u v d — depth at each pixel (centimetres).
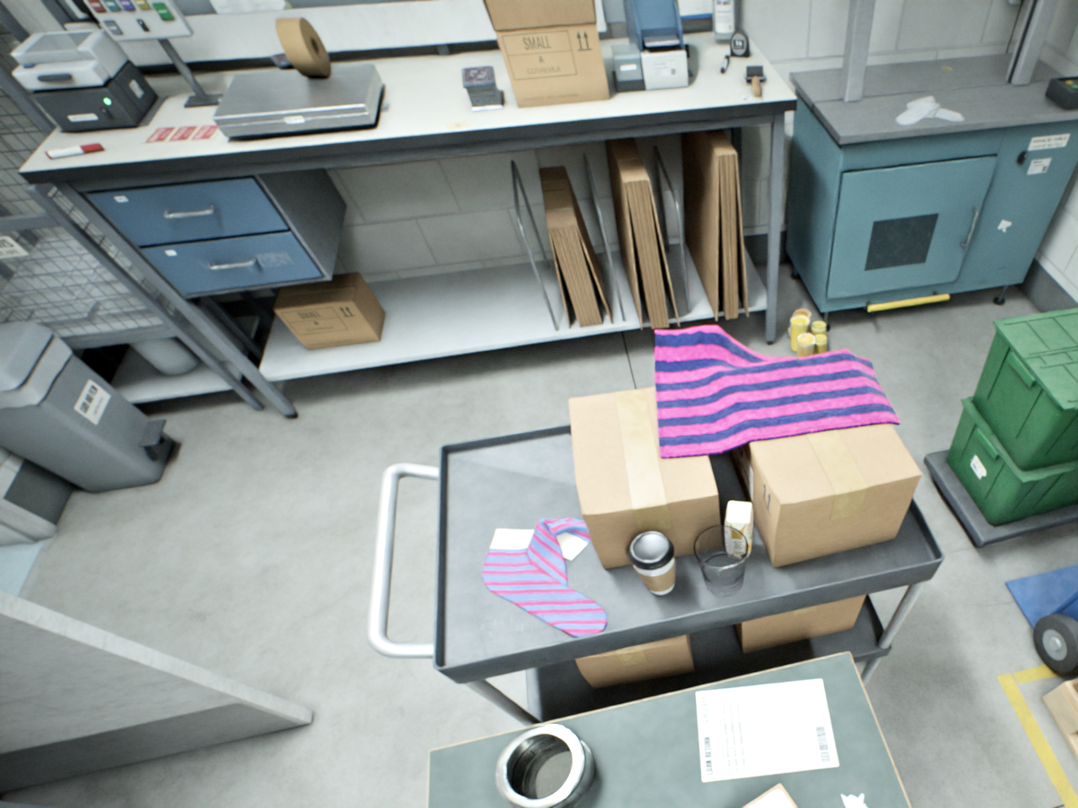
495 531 88.2
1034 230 239.8
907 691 169.4
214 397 235.2
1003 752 160.0
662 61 170.4
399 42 183.8
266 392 215.8
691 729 82.1
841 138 188.0
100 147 150.5
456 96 172.5
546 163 228.9
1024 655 175.9
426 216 234.8
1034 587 187.9
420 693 168.0
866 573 84.6
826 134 201.5
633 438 79.5
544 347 254.0
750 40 200.4
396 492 88.3
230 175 158.6
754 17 205.9
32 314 198.7
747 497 90.0
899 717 165.2
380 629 75.0
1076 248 241.7
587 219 250.9
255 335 257.1
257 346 237.0
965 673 172.6
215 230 168.2
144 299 186.9
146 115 162.8
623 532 77.3
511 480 93.8
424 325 231.0
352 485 210.5
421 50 192.0
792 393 81.1
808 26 212.2
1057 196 228.7
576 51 160.5
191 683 128.4
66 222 165.1
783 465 74.6
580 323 230.0
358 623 180.2
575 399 83.8
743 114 173.5
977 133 199.9
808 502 72.1
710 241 215.2
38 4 164.4
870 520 80.6
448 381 241.5
